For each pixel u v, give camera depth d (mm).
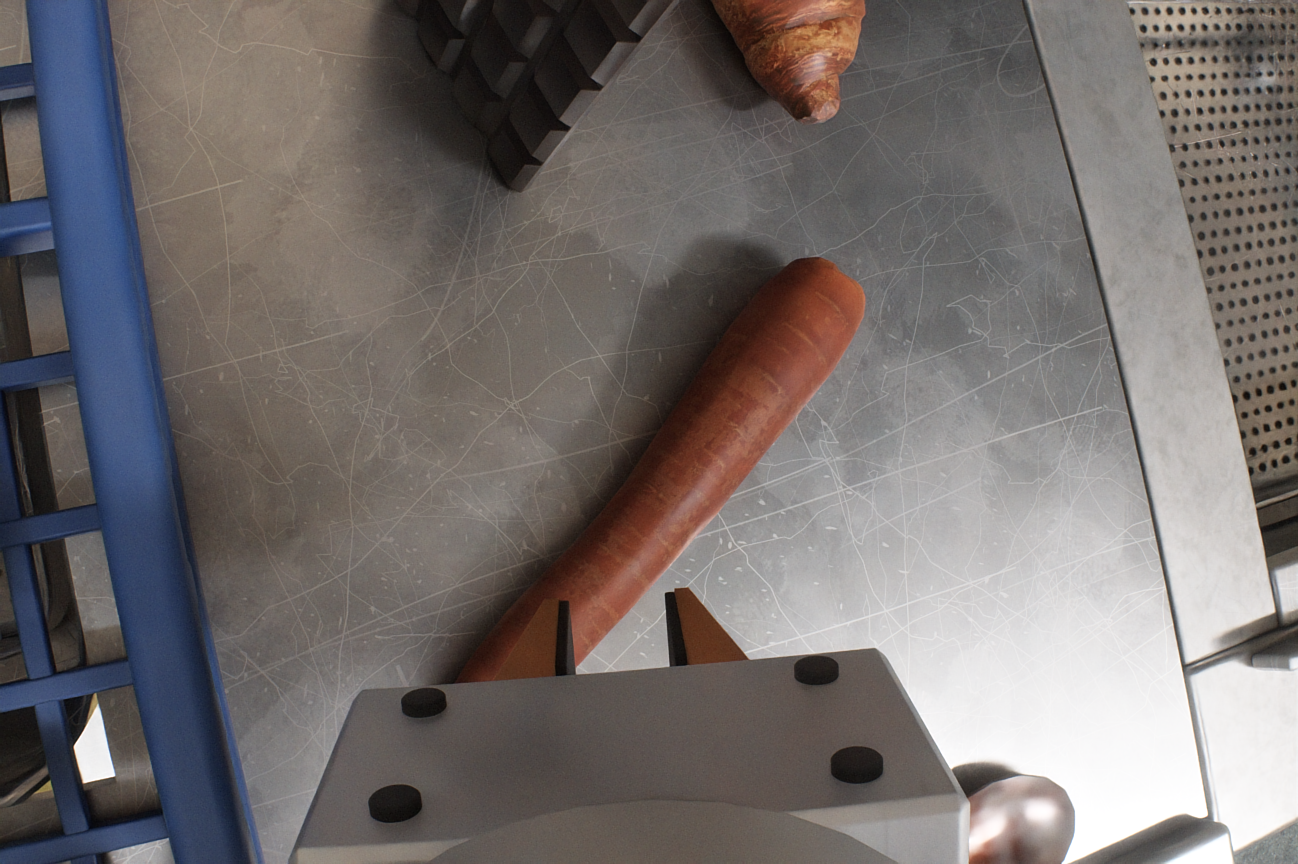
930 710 337
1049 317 368
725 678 166
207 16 295
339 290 298
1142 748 360
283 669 282
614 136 328
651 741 149
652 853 101
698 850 102
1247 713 379
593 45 236
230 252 290
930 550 343
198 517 280
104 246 187
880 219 352
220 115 293
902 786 134
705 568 320
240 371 287
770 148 343
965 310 358
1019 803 339
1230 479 388
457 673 295
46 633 257
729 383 304
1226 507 386
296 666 283
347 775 145
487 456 305
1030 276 367
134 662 182
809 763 141
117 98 263
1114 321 379
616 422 317
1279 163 554
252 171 294
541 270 316
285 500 287
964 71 370
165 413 258
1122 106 393
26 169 276
